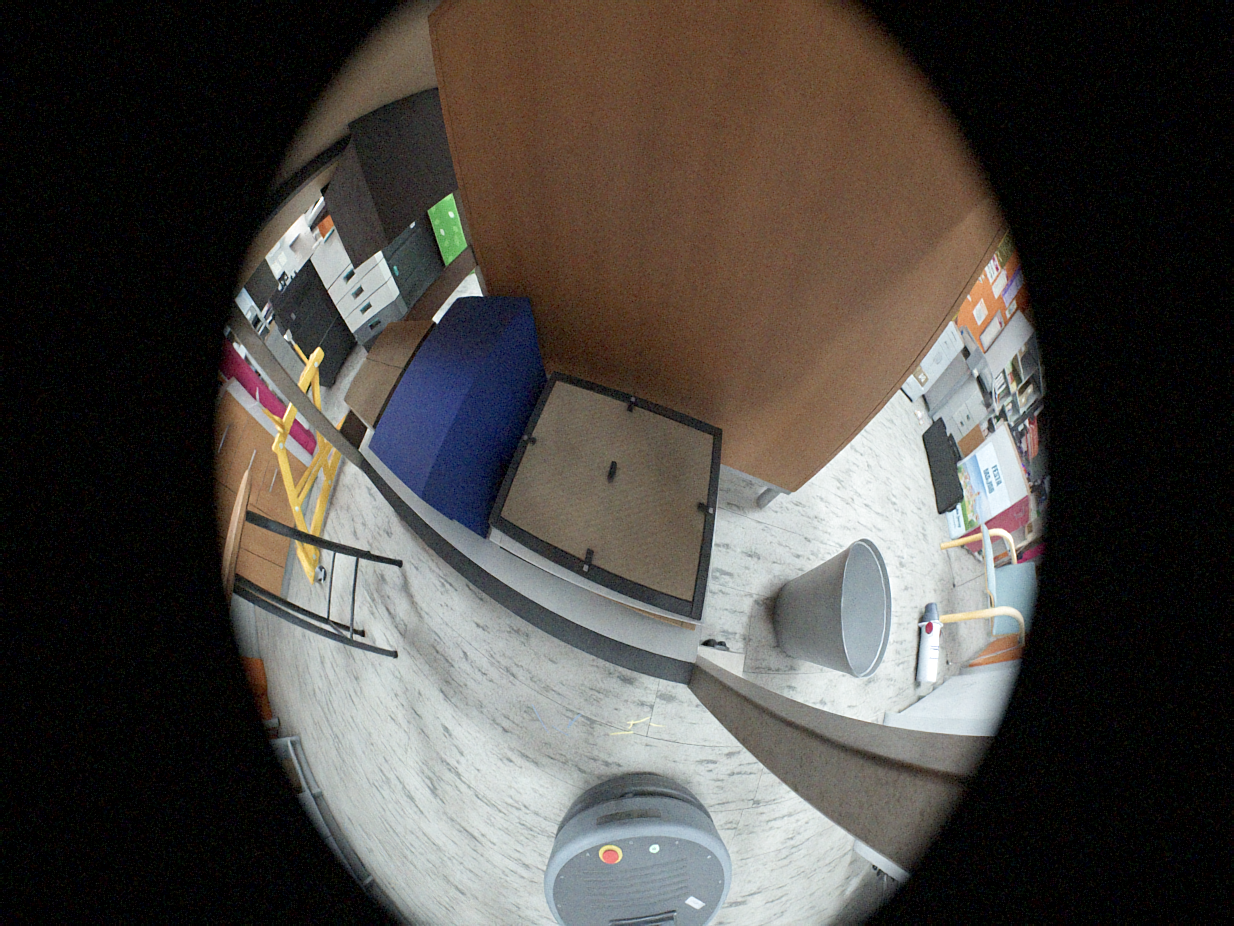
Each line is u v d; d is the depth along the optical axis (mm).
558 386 390
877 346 212
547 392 383
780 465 519
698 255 264
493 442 333
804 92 66
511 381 343
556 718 459
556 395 383
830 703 440
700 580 284
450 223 923
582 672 515
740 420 465
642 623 320
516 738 418
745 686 202
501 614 549
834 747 56
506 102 128
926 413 1199
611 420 368
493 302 325
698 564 295
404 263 797
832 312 228
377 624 436
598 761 419
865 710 390
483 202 243
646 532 306
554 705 473
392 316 847
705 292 300
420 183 284
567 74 111
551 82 117
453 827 218
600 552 293
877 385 252
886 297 159
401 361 294
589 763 415
